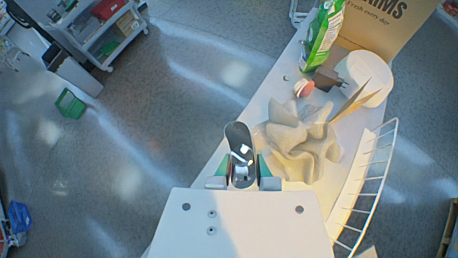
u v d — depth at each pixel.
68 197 1.489
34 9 0.987
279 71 0.497
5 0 0.683
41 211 1.472
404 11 0.257
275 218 0.099
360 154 0.382
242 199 0.114
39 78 2.440
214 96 1.630
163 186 1.412
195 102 1.636
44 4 1.052
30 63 2.871
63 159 1.663
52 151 1.736
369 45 0.417
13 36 5.281
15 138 2.023
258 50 1.754
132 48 2.076
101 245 1.281
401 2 0.246
